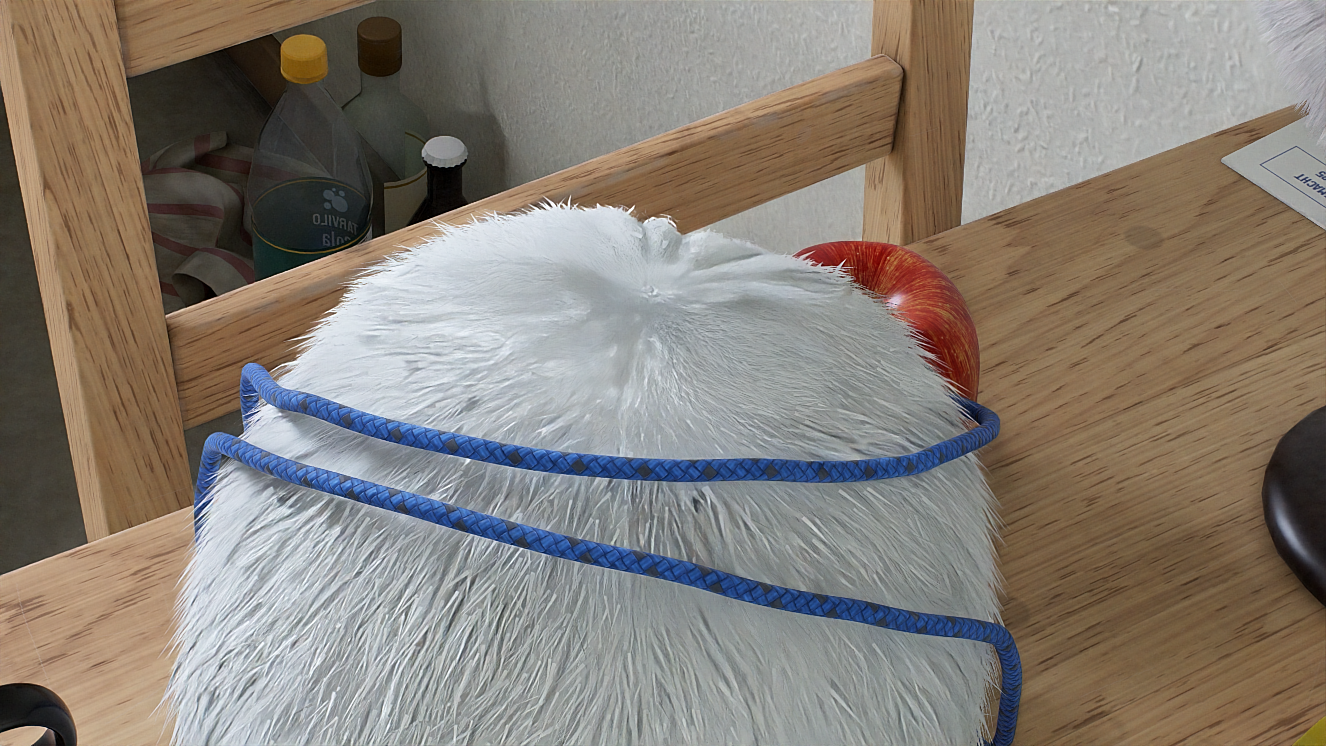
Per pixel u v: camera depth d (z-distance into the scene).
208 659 0.520
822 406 0.525
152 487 0.855
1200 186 0.861
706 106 1.513
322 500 0.505
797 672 0.489
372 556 0.492
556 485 0.491
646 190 0.936
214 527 0.550
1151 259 0.827
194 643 0.540
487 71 1.775
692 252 0.555
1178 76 1.124
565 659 0.482
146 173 1.972
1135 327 0.798
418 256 0.605
